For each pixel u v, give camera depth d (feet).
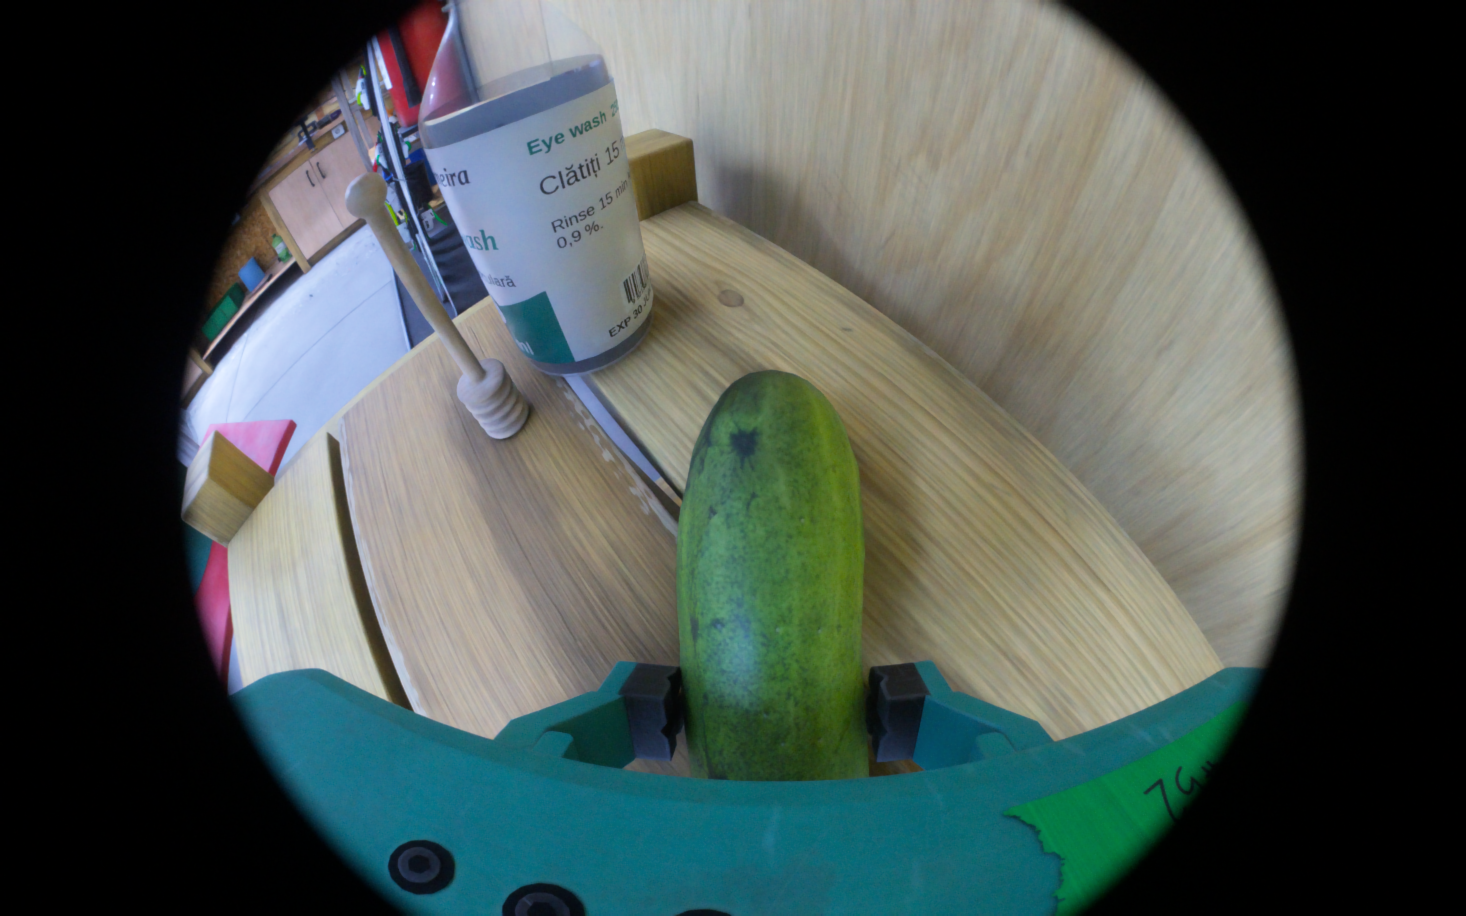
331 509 0.457
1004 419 0.508
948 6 0.273
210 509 0.363
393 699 0.347
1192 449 0.371
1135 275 0.340
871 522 0.447
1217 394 0.305
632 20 0.626
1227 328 0.257
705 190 0.920
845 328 0.583
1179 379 0.351
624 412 0.520
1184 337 0.319
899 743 0.251
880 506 0.455
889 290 0.711
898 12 0.324
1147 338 0.369
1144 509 0.486
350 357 4.246
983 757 0.171
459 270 4.707
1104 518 0.435
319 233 5.734
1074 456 0.572
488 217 0.324
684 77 0.684
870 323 0.589
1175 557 0.455
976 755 0.179
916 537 0.437
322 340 4.553
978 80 0.333
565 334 0.472
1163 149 0.212
